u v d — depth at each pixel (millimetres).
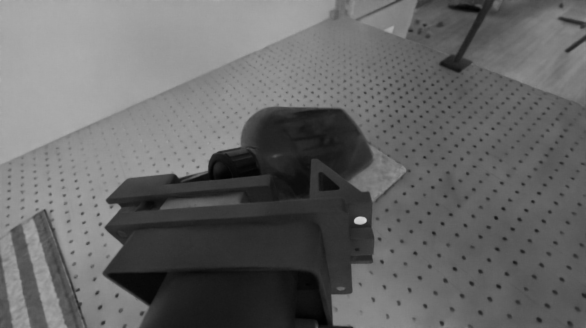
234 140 516
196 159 491
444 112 520
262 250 74
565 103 508
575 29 2010
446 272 326
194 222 88
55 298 341
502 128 478
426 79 597
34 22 428
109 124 585
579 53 1795
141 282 97
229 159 128
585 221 354
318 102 574
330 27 820
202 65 675
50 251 386
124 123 582
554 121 479
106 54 522
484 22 2210
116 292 343
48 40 453
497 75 585
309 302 114
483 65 1796
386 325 295
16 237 407
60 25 450
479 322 290
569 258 325
